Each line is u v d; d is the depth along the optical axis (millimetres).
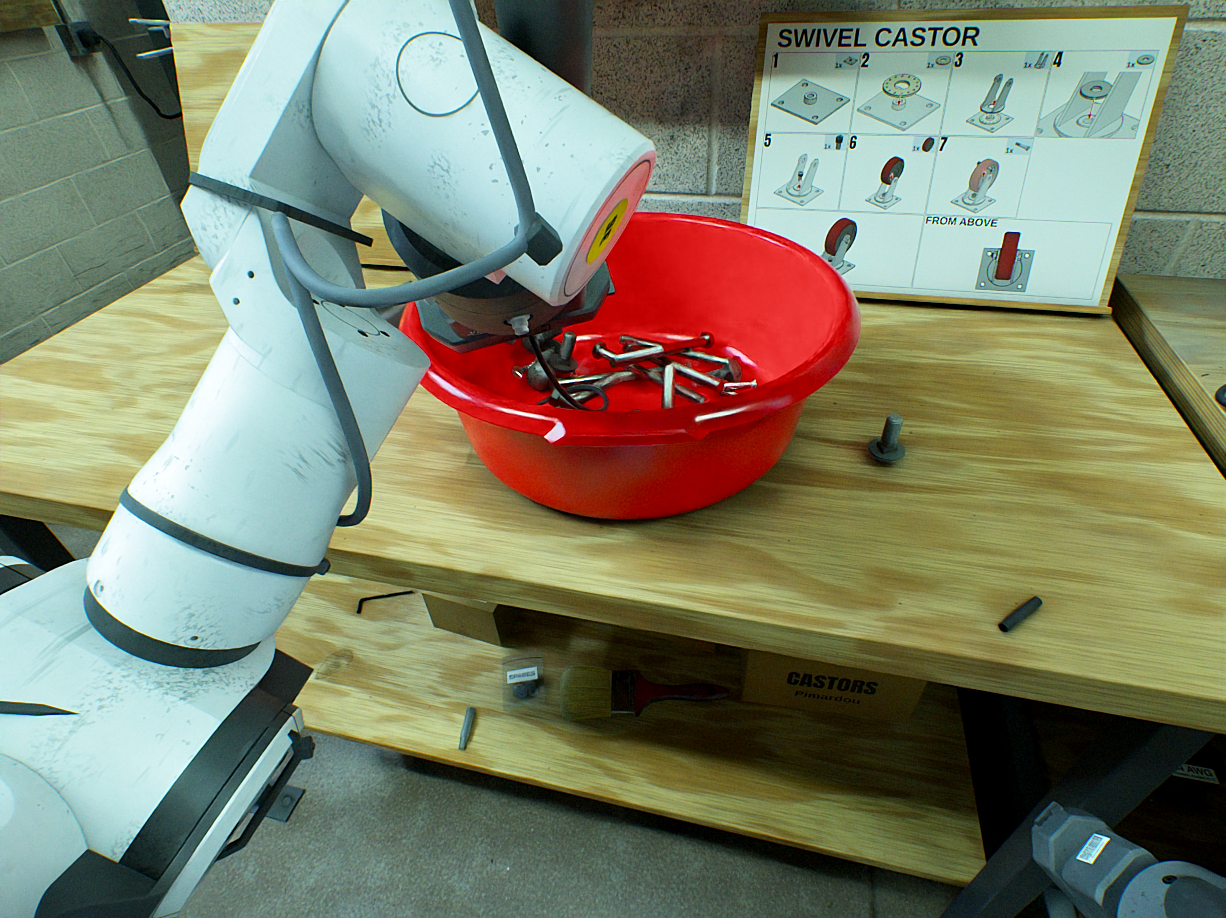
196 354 791
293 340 209
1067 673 424
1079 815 485
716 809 928
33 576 237
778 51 770
